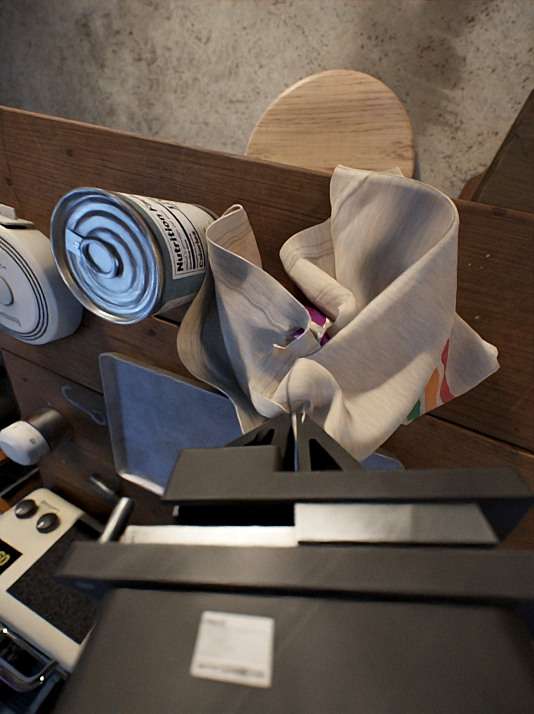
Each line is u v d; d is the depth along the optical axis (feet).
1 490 6.633
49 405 1.247
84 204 0.412
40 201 0.758
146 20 2.492
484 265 0.480
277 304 0.447
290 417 0.400
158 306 0.459
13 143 0.707
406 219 0.444
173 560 0.188
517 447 0.608
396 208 0.441
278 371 0.507
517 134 1.051
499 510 0.198
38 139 0.677
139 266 0.426
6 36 2.990
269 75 2.360
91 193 0.399
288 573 0.171
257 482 0.227
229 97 2.528
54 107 3.151
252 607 0.169
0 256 0.749
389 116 1.174
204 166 0.570
